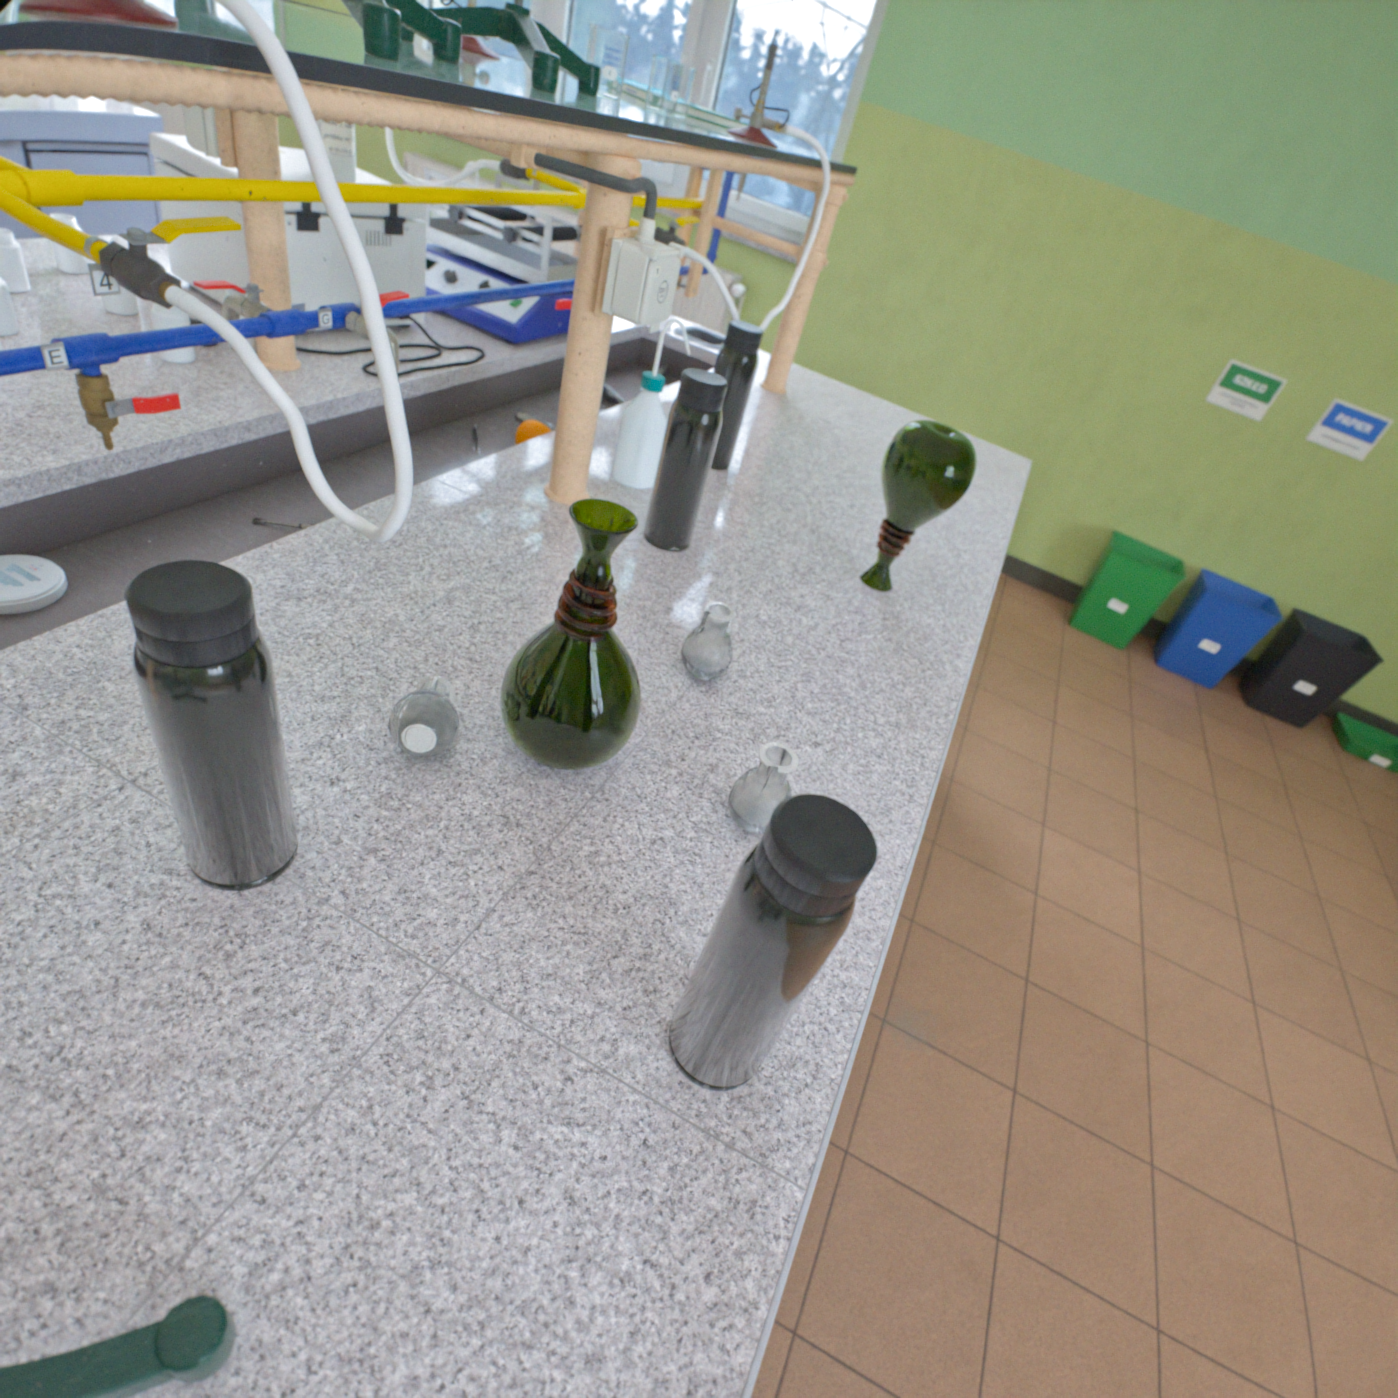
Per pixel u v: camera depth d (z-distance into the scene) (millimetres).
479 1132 474
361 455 1296
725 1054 497
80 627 704
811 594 1119
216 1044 472
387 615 833
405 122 600
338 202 466
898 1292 1240
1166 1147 1564
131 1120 431
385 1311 397
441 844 628
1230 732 3024
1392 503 2904
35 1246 379
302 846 593
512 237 1585
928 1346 1193
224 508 1077
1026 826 2244
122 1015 471
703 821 724
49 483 884
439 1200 441
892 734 908
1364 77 2366
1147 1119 1603
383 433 1339
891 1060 1558
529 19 911
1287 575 3168
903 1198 1356
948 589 1255
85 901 517
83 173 2406
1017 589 3543
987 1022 1688
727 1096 531
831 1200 1323
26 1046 444
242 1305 384
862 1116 1452
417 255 1457
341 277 1360
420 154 3685
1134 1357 1253
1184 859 2319
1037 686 2896
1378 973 2149
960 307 3154
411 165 3650
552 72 858
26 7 419
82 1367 322
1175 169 2673
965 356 3238
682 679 883
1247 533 3150
